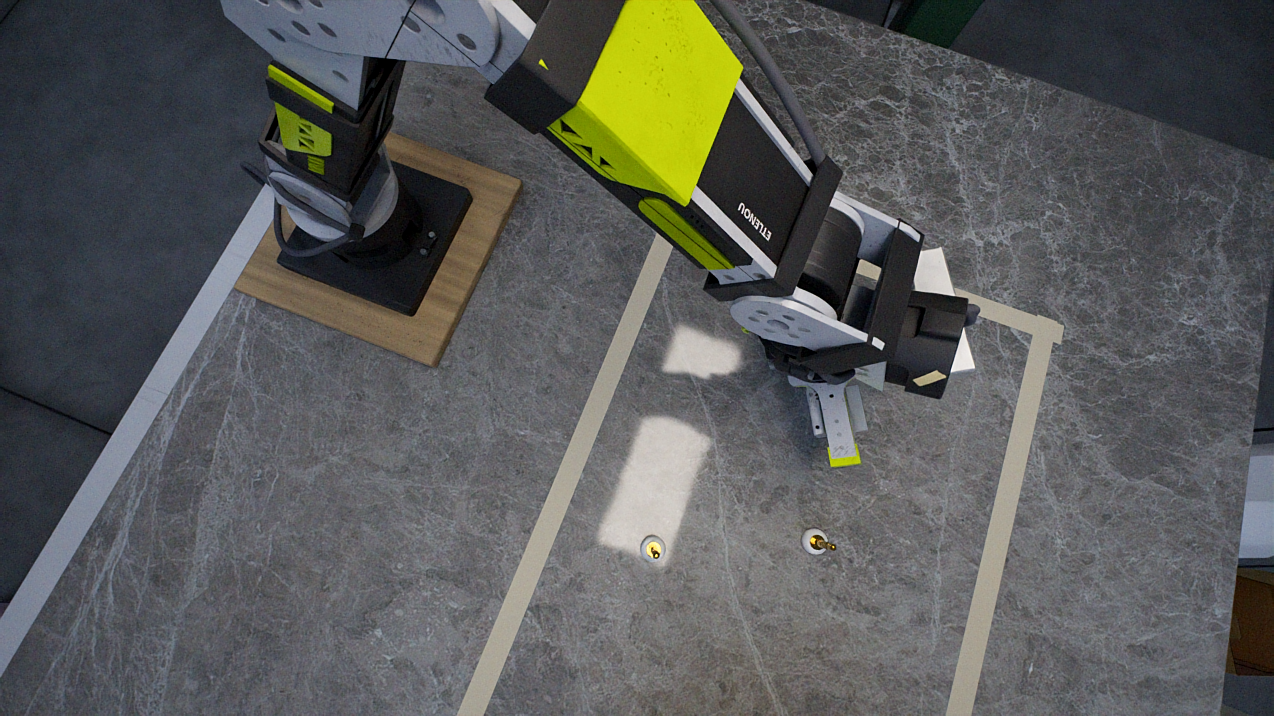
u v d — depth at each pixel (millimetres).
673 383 539
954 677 487
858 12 1766
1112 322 569
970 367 350
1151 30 1788
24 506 1349
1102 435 541
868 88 623
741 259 239
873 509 518
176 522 495
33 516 1345
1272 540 919
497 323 547
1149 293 578
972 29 1765
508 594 491
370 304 531
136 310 1468
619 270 564
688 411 533
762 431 531
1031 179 604
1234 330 571
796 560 505
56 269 1486
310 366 531
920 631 495
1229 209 603
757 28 637
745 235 236
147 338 1452
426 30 171
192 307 543
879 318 272
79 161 1560
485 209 558
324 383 528
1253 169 616
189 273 1496
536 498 510
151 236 1516
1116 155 614
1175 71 1755
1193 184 609
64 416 1400
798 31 638
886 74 628
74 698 461
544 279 559
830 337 280
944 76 630
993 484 527
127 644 472
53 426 1394
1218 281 583
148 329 1458
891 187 596
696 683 480
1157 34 1785
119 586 482
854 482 523
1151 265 585
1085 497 527
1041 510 523
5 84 1607
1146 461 537
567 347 544
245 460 509
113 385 1422
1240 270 587
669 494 515
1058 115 623
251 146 1588
